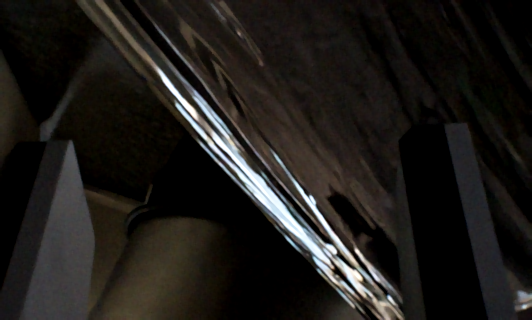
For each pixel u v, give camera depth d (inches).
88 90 16.69
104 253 20.58
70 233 5.60
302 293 13.24
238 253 13.62
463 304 4.48
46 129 19.12
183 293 13.62
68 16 14.65
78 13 14.44
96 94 16.69
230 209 13.94
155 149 17.72
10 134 17.60
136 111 16.62
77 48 15.46
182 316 13.44
